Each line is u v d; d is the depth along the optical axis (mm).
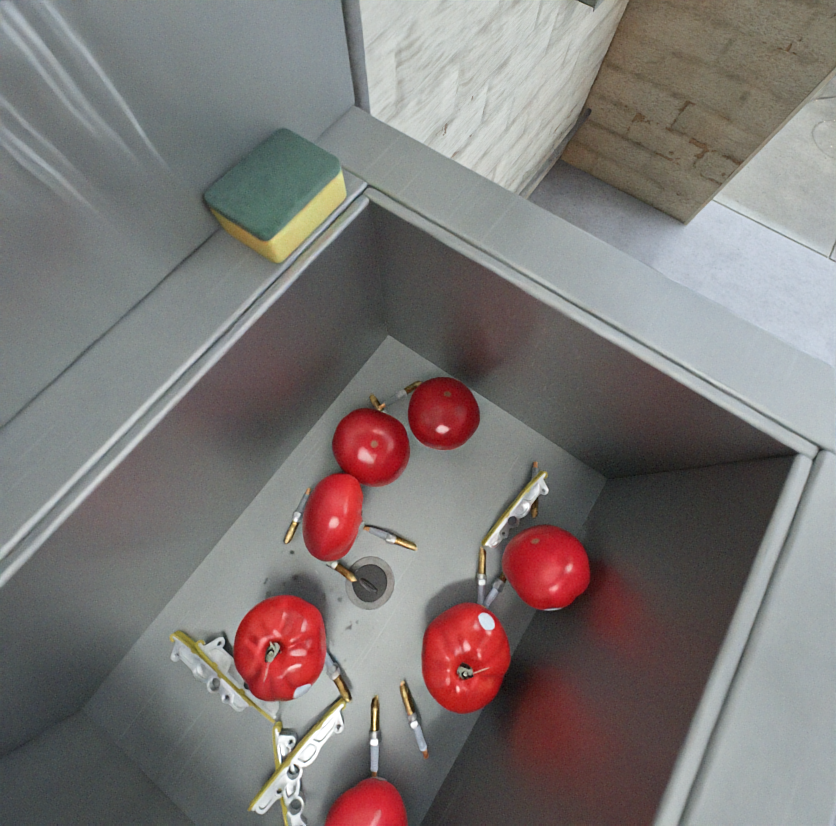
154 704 400
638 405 310
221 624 423
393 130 318
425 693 408
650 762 206
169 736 392
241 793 379
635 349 263
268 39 232
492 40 557
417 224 292
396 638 423
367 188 301
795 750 193
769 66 960
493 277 287
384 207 298
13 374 221
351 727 397
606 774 225
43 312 215
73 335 237
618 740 232
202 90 218
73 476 227
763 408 250
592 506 471
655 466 379
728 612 219
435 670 362
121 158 204
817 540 224
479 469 482
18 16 147
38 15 152
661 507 341
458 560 449
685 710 206
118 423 237
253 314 265
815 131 1560
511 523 463
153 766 384
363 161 307
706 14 956
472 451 489
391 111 459
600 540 402
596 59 1094
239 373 286
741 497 264
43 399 241
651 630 263
